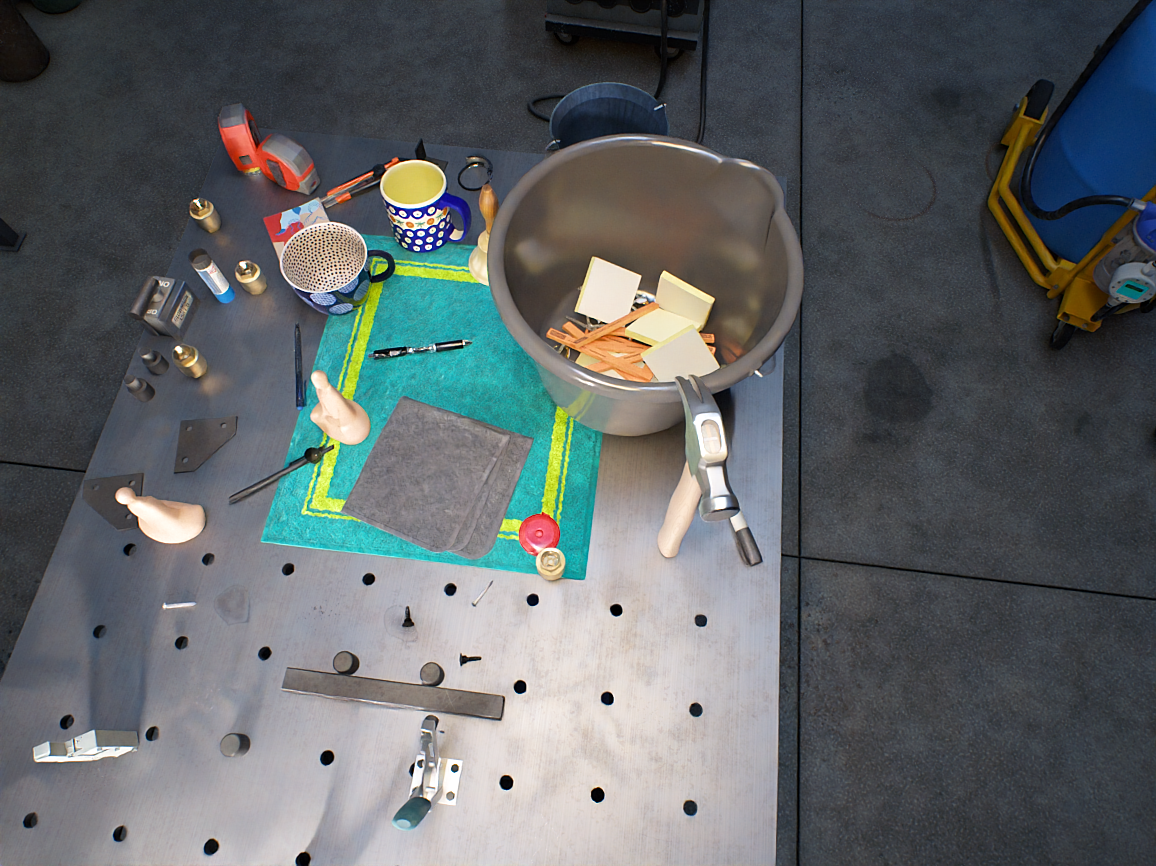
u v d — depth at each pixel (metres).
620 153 0.909
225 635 0.914
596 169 0.919
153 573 0.945
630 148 0.905
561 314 1.073
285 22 2.575
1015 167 2.142
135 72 2.484
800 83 2.450
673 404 0.863
